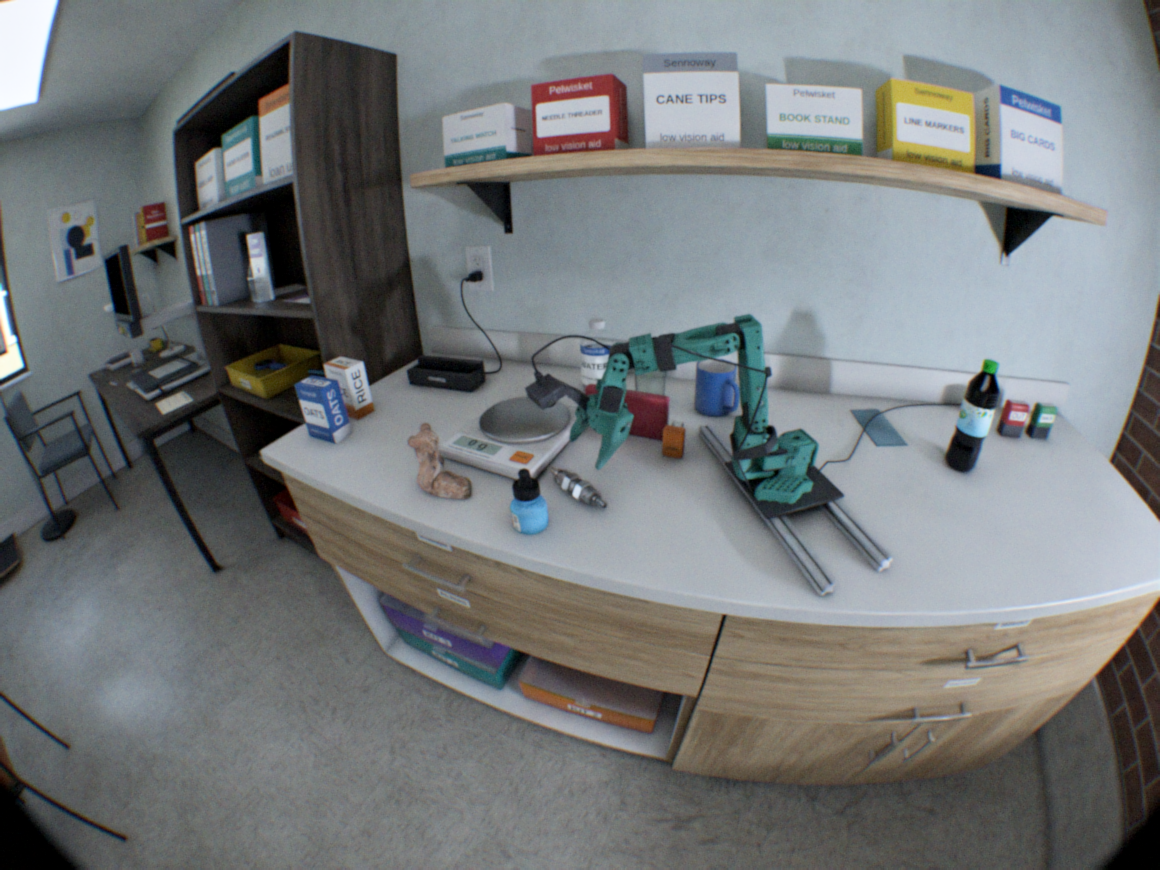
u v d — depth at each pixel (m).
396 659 1.014
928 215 0.708
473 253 1.103
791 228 0.829
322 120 0.809
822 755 0.549
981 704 0.388
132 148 1.694
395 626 1.082
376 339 1.096
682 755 0.680
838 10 0.620
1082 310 0.594
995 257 0.670
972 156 0.519
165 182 1.682
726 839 0.568
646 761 0.819
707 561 0.486
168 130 1.535
